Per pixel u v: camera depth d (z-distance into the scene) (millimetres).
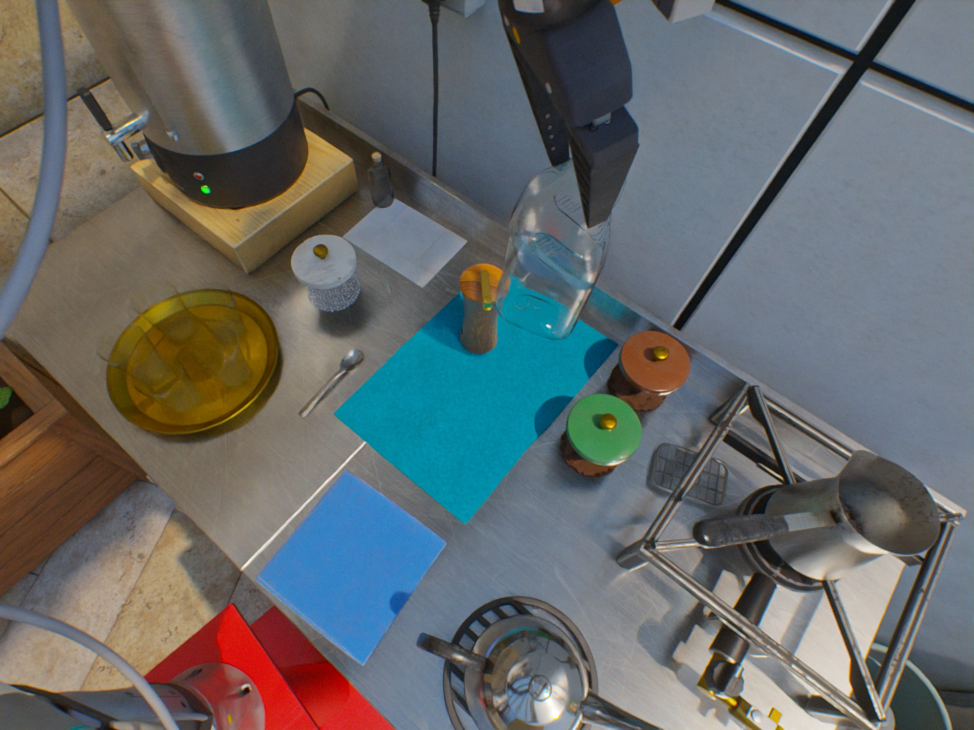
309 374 811
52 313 848
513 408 790
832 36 485
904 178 525
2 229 1225
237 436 763
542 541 707
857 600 684
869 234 583
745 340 804
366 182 996
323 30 942
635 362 737
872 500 571
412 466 746
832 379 749
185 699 577
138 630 1421
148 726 388
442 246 931
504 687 498
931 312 597
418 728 609
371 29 862
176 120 712
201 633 754
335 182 925
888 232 569
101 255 903
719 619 591
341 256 807
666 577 691
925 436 715
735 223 679
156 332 836
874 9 454
